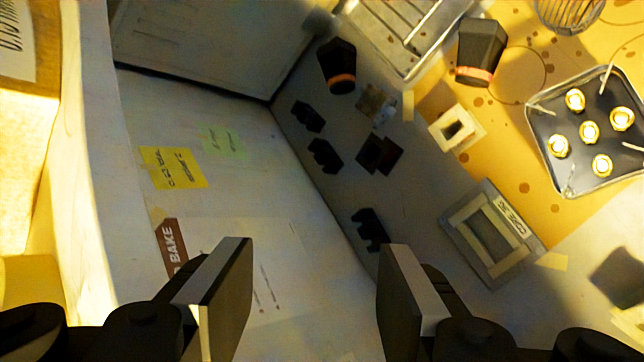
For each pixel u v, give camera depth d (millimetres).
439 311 60
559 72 412
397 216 551
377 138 533
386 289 84
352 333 464
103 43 166
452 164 500
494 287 444
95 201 108
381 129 580
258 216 507
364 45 613
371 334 485
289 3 590
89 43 158
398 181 554
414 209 533
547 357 52
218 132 588
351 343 451
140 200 121
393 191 558
